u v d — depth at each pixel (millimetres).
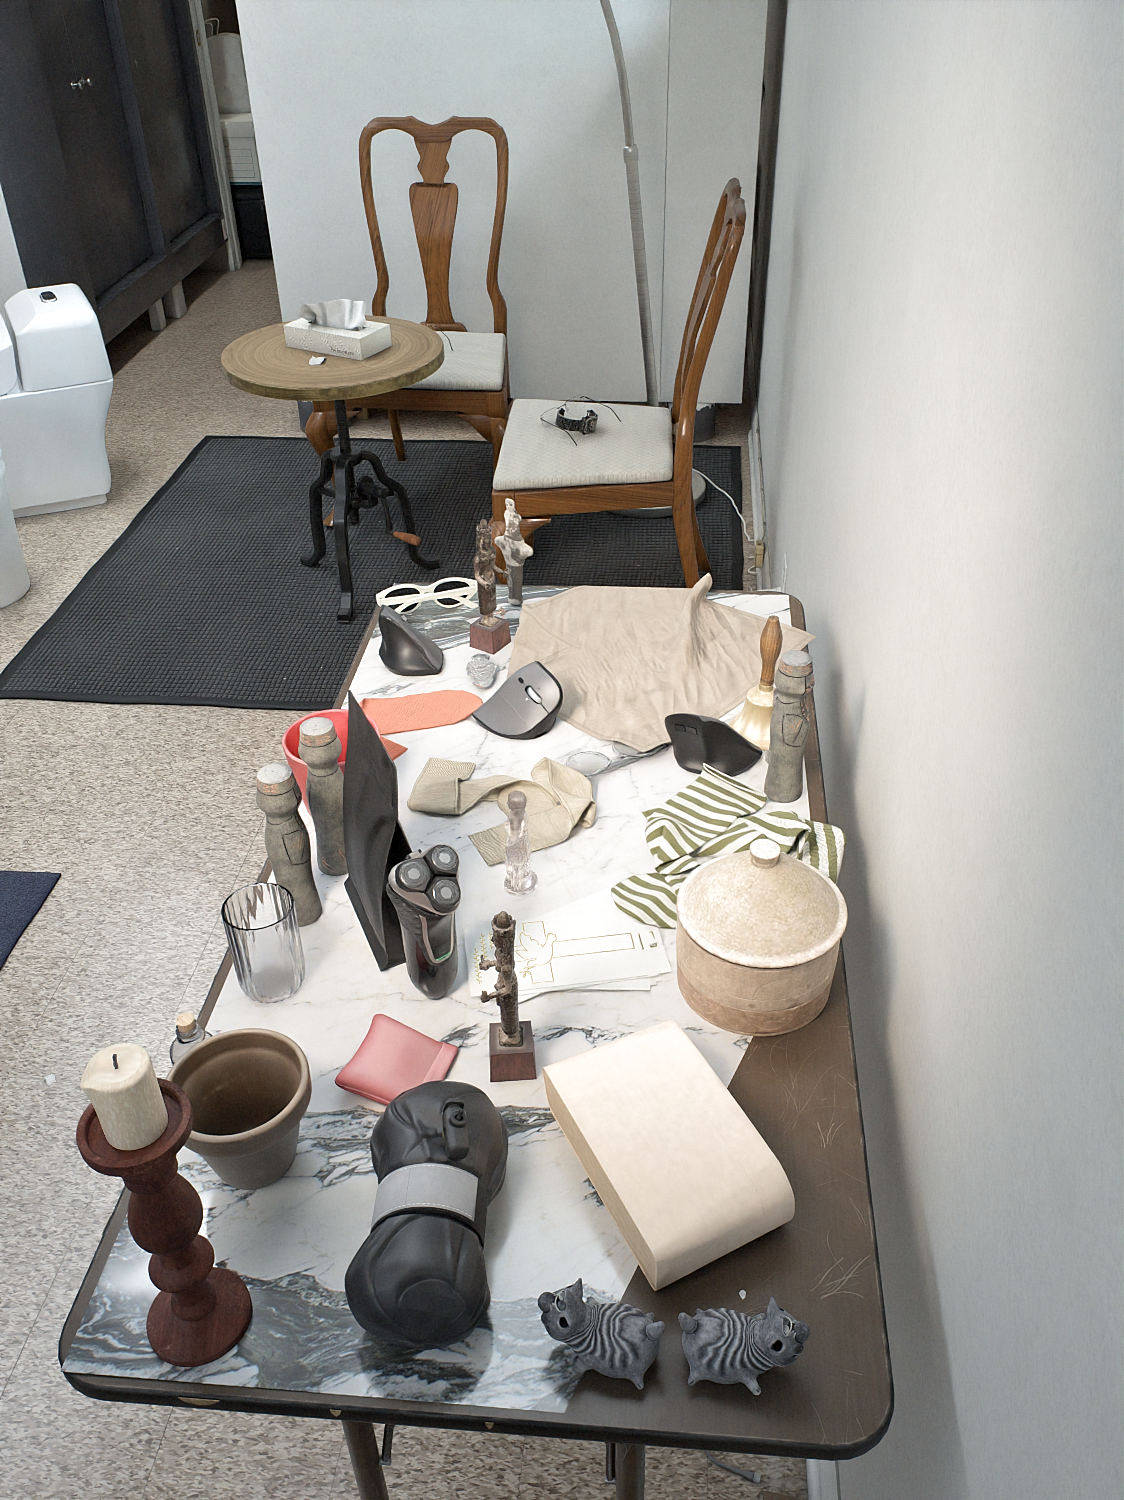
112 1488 1568
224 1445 1607
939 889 1052
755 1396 899
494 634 1704
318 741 1260
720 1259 986
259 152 3822
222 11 8014
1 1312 1758
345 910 1313
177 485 3978
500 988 1078
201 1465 1588
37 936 2360
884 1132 1265
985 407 958
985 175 990
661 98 3639
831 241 2104
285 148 3809
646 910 1288
